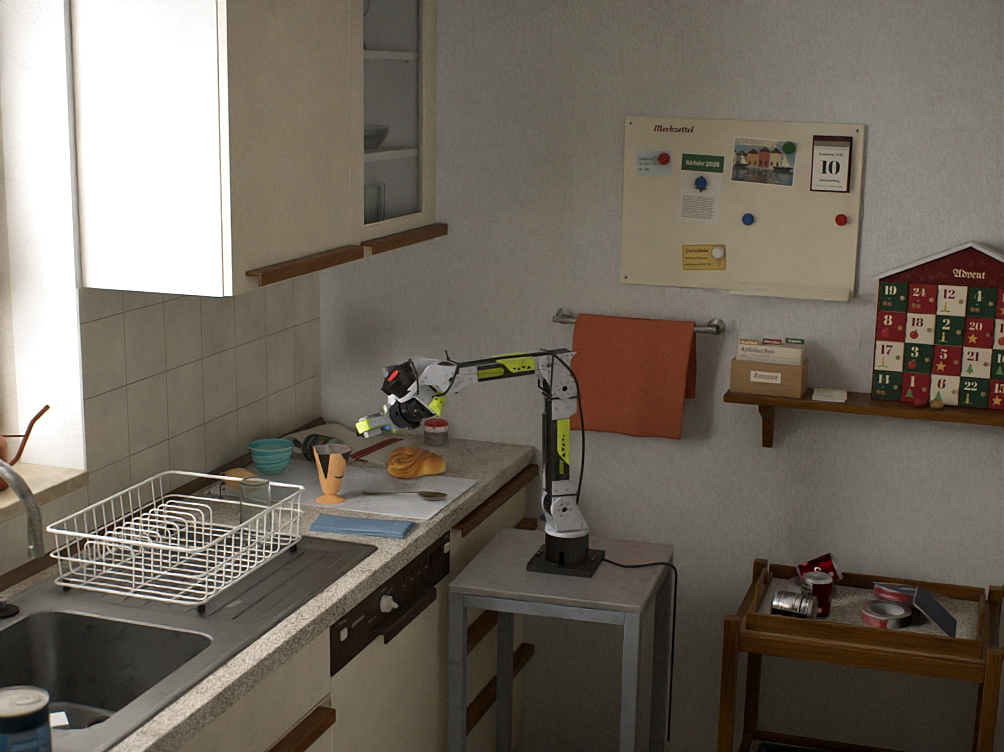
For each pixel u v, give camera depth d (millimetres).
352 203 3102
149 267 2681
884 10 3146
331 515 2994
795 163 3263
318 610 2495
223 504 3090
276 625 2423
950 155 3164
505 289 3562
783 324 3359
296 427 3659
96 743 1977
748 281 3353
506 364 2898
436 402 2870
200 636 2381
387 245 3218
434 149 3530
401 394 2853
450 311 3620
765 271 3336
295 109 2812
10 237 2744
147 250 2675
